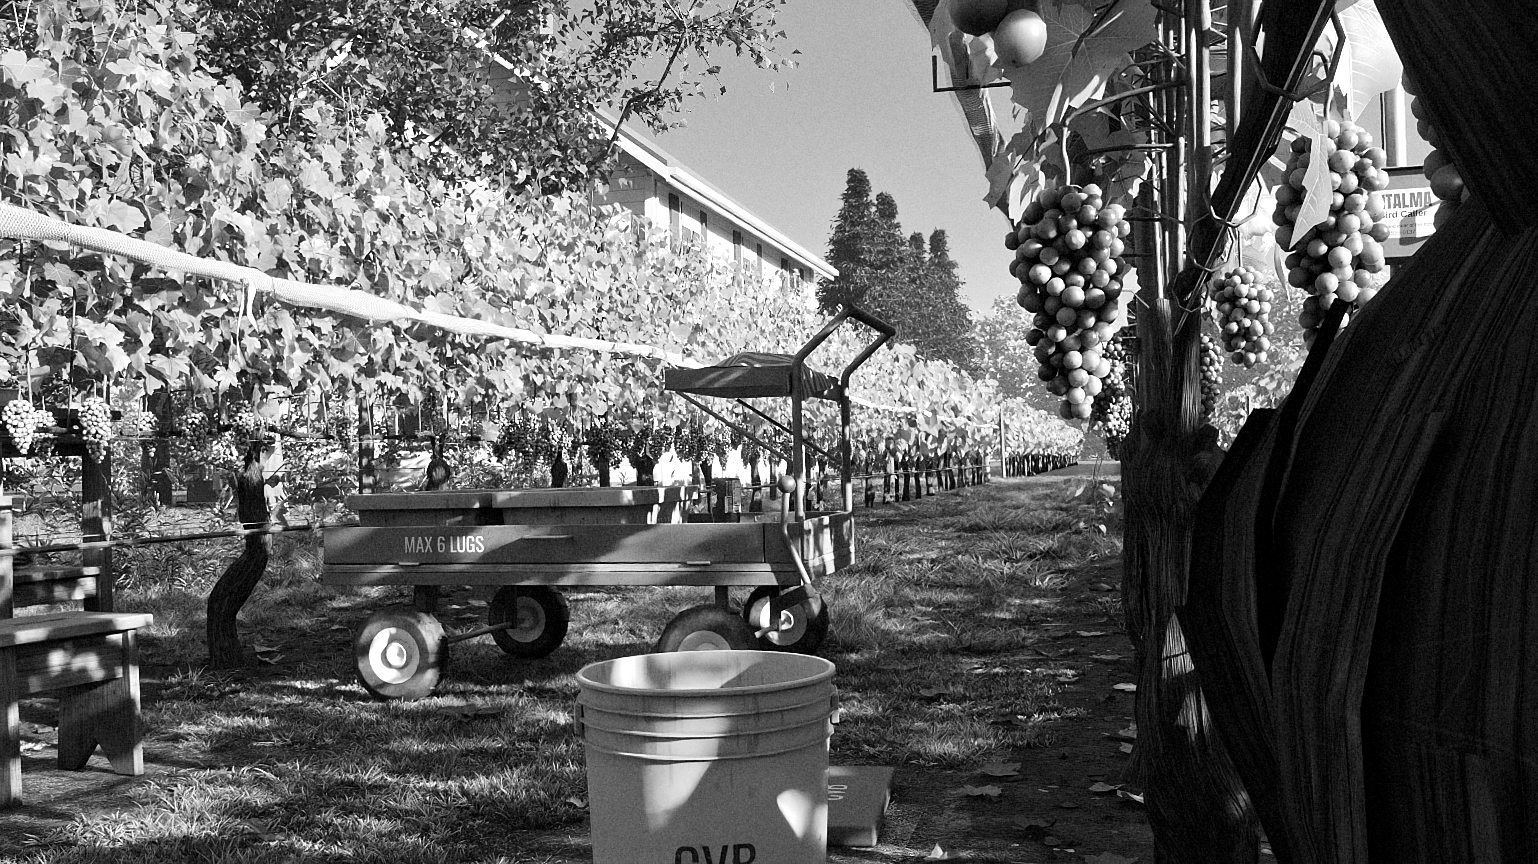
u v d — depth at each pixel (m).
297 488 21.677
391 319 4.670
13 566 4.513
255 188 4.542
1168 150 1.264
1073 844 2.055
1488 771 0.083
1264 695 0.139
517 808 2.360
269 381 4.227
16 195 3.382
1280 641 0.114
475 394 5.485
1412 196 3.349
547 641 4.226
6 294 3.202
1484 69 0.101
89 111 3.590
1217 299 1.449
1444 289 0.109
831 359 12.564
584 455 20.027
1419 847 0.088
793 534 3.312
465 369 5.549
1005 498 16.826
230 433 22.249
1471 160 0.104
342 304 4.366
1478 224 0.109
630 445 7.331
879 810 2.222
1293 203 0.868
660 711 1.473
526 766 2.605
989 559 7.956
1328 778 0.102
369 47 18.271
